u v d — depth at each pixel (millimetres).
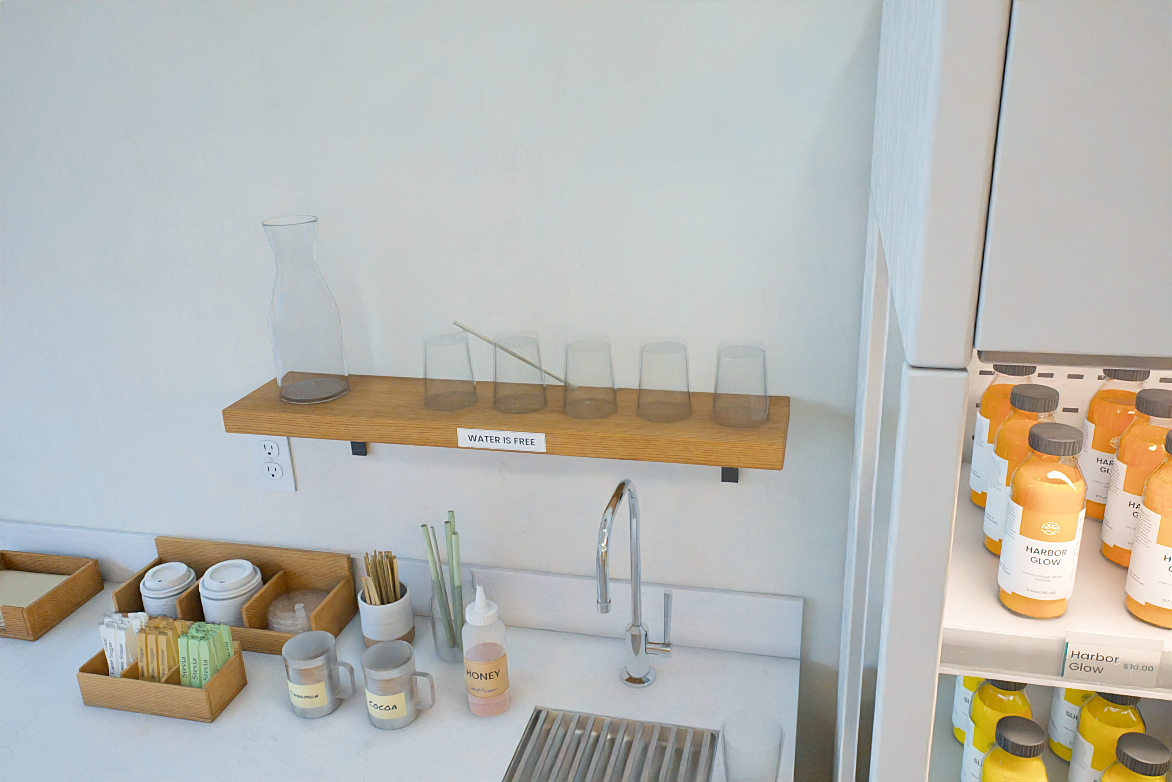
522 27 1215
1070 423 1075
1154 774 817
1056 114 474
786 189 1206
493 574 1499
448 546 1408
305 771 1238
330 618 1492
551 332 1351
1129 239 485
